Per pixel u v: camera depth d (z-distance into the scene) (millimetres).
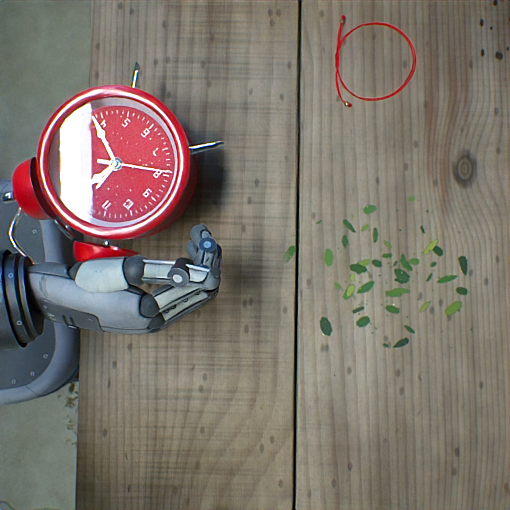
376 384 496
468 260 501
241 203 507
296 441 497
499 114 509
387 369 497
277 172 508
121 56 517
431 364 497
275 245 505
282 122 511
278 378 498
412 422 494
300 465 493
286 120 511
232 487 493
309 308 501
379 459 492
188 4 519
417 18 515
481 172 506
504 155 507
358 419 495
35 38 1405
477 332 498
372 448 493
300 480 492
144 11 519
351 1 517
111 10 519
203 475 494
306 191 507
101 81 516
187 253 505
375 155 508
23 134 1391
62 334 1116
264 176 508
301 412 496
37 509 1338
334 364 498
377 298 501
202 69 515
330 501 491
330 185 507
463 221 504
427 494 490
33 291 407
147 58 516
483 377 495
